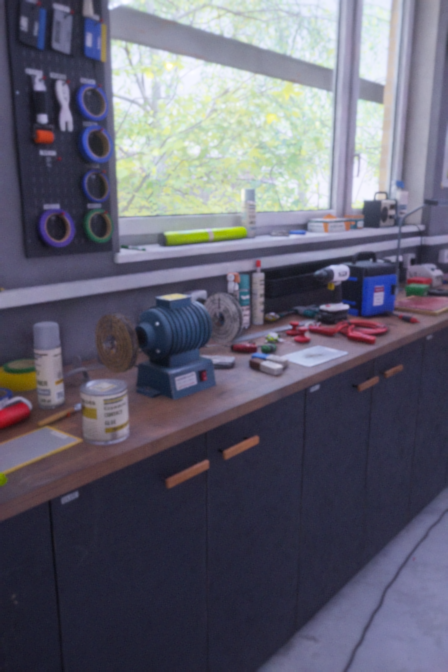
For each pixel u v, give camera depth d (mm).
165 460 1319
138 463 1255
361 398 2022
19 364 1641
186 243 2151
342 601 2116
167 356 1522
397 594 2154
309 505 1869
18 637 1094
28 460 1152
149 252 1941
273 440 1644
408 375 2305
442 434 2737
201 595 1510
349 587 2191
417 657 1861
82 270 1788
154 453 1265
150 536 1324
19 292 1583
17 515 1047
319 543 1968
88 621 1223
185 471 1325
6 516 1012
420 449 2549
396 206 3357
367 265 2503
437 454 2731
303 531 1868
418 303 2709
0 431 1301
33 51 1537
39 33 1525
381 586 2197
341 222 2906
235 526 1574
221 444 1465
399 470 2404
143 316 1509
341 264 2562
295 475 1770
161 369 1516
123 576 1280
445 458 2831
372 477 2208
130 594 1306
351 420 1993
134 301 1967
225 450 1434
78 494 1145
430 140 3478
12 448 1205
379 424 2174
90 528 1184
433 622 2014
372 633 1962
